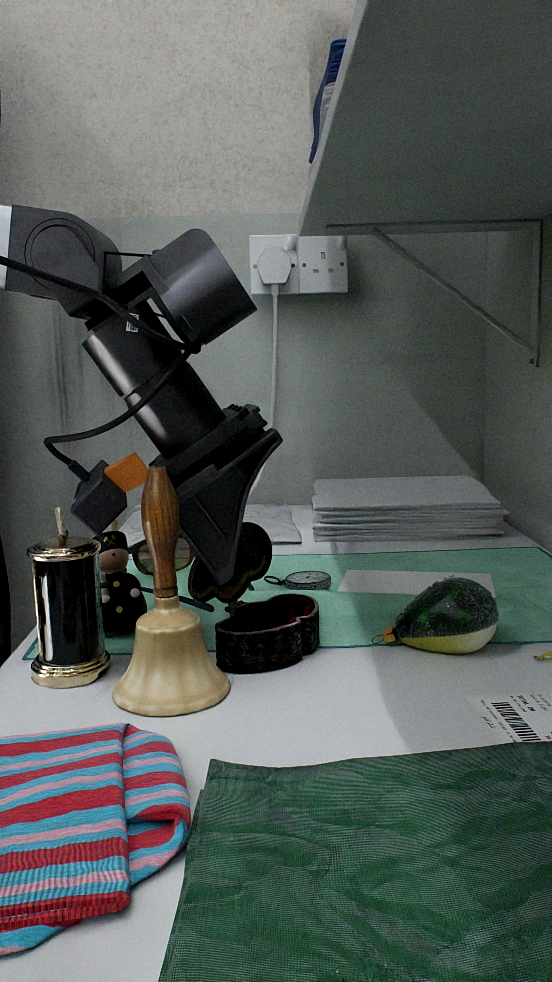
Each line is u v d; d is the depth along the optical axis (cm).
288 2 113.8
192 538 57.5
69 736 45.5
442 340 122.4
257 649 57.0
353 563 87.1
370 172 69.7
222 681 53.9
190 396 56.0
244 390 123.1
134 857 35.3
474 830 33.7
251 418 56.0
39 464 124.5
